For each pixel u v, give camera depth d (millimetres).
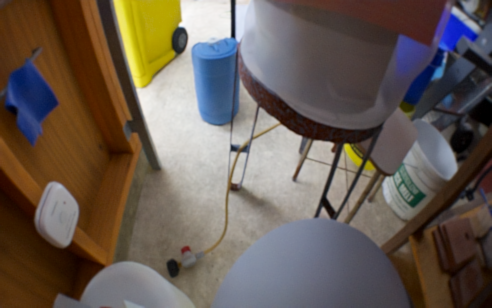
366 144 494
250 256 287
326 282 253
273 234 308
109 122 680
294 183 911
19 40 273
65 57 470
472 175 296
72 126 535
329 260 274
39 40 346
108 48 562
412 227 515
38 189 289
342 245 289
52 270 388
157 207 826
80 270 503
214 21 2029
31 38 314
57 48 426
